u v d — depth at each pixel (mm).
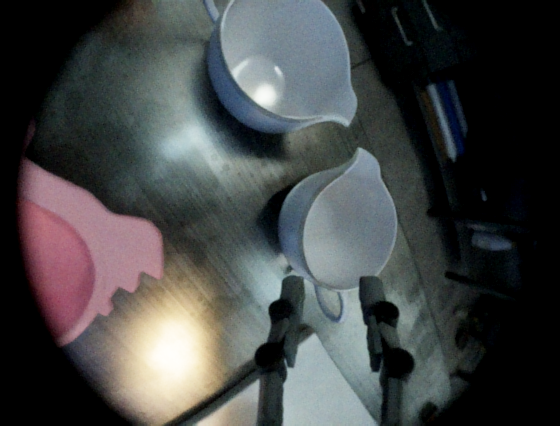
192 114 179
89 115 150
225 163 193
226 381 213
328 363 243
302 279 139
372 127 1362
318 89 186
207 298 198
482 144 1554
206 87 180
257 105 130
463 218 1392
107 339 168
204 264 195
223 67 123
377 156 1399
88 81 147
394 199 1494
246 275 210
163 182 176
